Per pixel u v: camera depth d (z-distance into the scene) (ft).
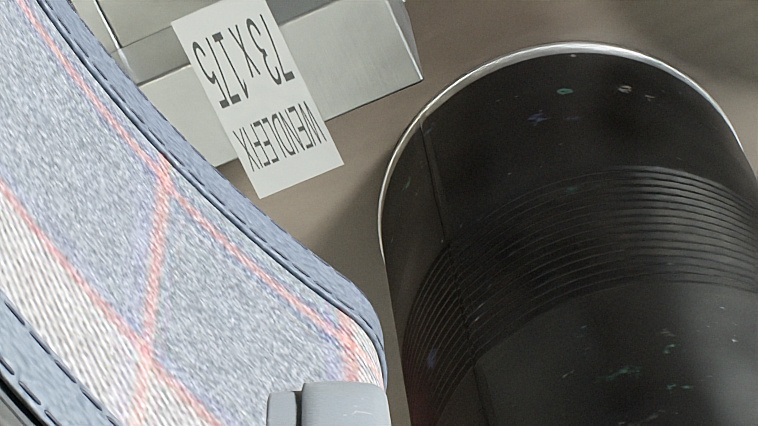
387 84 1.557
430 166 1.684
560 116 1.620
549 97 1.655
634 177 1.516
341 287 0.910
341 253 1.837
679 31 1.740
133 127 0.860
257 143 1.579
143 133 0.865
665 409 1.242
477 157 1.626
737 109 1.771
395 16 1.535
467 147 1.651
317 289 0.890
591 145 1.566
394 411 1.909
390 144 1.790
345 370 0.842
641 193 1.490
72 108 0.805
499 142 1.623
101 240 0.741
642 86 1.675
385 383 0.907
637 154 1.549
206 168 0.896
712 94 1.765
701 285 1.369
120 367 0.681
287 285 0.872
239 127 1.573
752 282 1.395
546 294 1.404
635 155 1.548
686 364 1.279
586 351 1.323
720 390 1.252
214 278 0.813
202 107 1.567
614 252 1.417
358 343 0.877
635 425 1.239
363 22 1.535
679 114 1.647
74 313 0.677
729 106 1.770
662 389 1.260
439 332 1.496
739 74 1.757
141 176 0.826
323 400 0.618
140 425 0.664
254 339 0.798
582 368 1.309
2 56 0.763
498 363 1.378
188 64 1.553
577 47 1.736
